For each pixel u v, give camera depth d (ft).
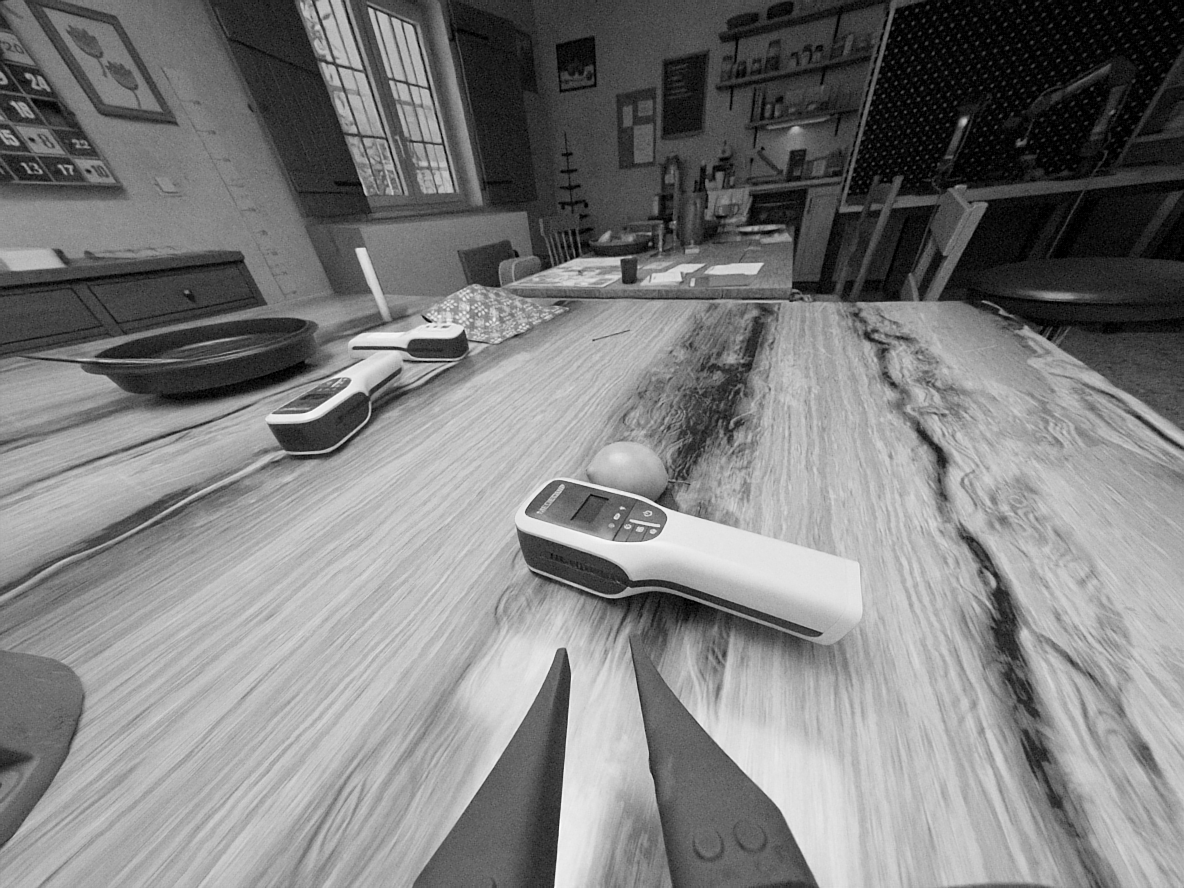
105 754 0.768
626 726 0.719
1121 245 10.300
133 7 5.848
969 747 0.672
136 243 6.039
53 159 5.245
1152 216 9.915
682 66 12.686
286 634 0.933
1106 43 8.625
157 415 2.039
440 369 2.348
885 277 12.043
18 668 0.818
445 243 6.742
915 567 0.960
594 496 0.975
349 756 0.719
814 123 12.313
